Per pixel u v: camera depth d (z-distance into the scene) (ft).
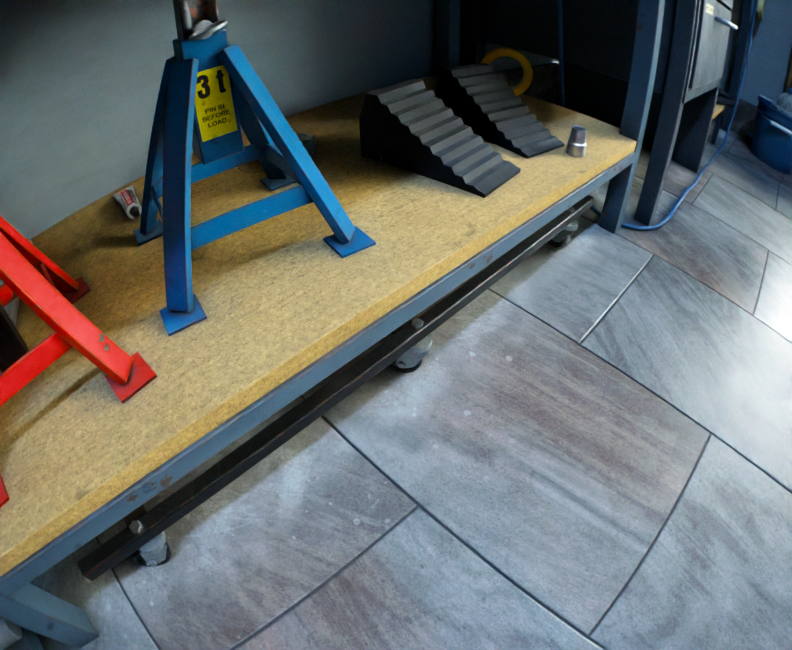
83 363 1.197
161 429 1.044
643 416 1.849
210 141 1.283
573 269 2.593
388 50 2.878
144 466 1.002
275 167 1.822
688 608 1.196
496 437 1.825
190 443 1.089
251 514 1.593
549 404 1.929
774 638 0.970
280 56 2.368
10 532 0.775
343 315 1.322
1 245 0.808
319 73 2.628
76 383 1.141
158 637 1.194
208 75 1.141
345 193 1.827
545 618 1.277
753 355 2.060
